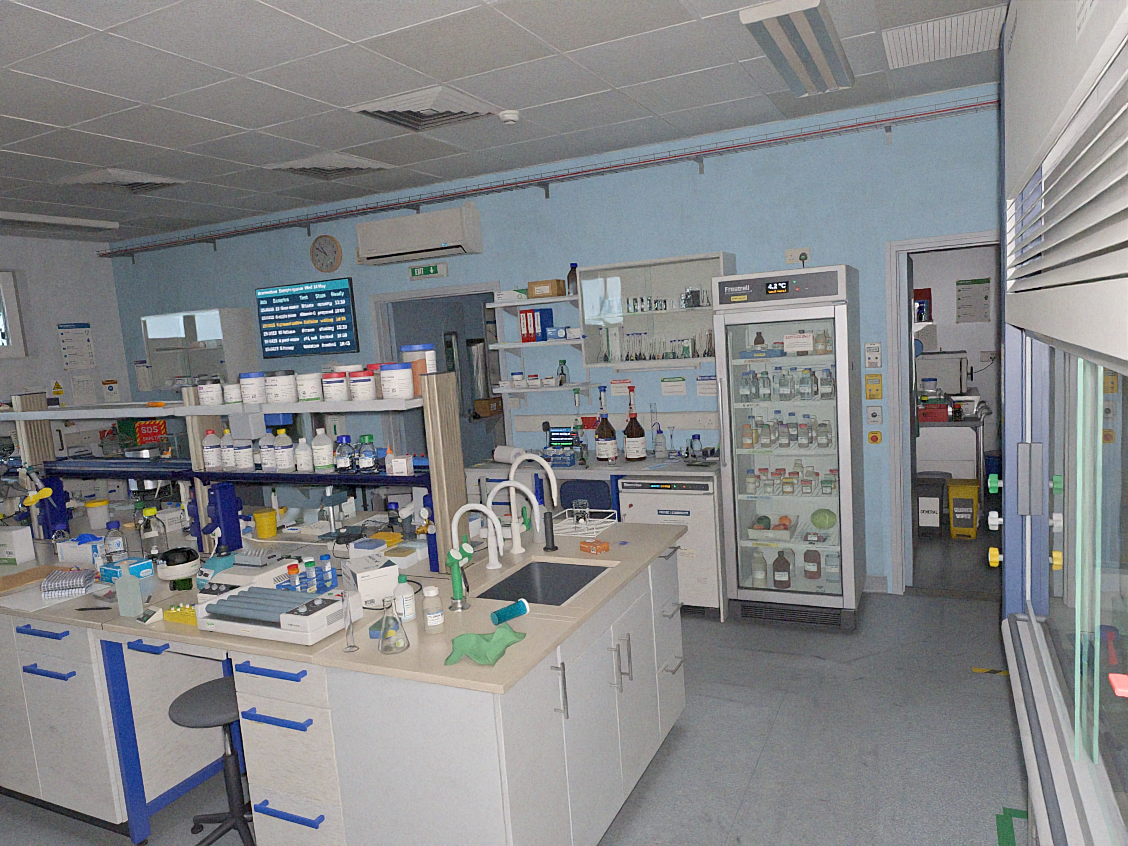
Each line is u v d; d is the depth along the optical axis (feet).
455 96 12.047
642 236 16.821
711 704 11.678
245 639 7.650
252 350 22.074
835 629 14.093
